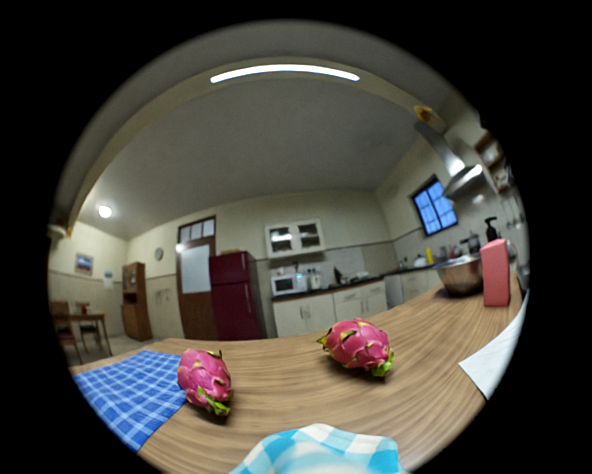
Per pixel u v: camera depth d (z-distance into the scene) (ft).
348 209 8.450
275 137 4.357
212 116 2.661
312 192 8.618
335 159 5.878
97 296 3.649
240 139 4.112
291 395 0.422
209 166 5.050
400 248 7.399
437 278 3.477
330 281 7.662
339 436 0.165
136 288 6.439
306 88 2.148
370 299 5.837
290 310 5.766
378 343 0.421
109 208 3.509
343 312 5.750
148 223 7.238
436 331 0.460
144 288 7.270
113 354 2.324
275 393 0.444
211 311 7.342
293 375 0.581
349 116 3.216
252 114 3.071
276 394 0.437
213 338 7.052
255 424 0.255
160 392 0.284
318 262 7.831
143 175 3.532
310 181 7.675
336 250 7.953
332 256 7.893
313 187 8.310
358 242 8.081
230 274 5.552
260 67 0.983
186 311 7.287
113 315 5.033
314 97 2.522
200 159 4.450
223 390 0.319
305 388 0.459
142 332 5.872
